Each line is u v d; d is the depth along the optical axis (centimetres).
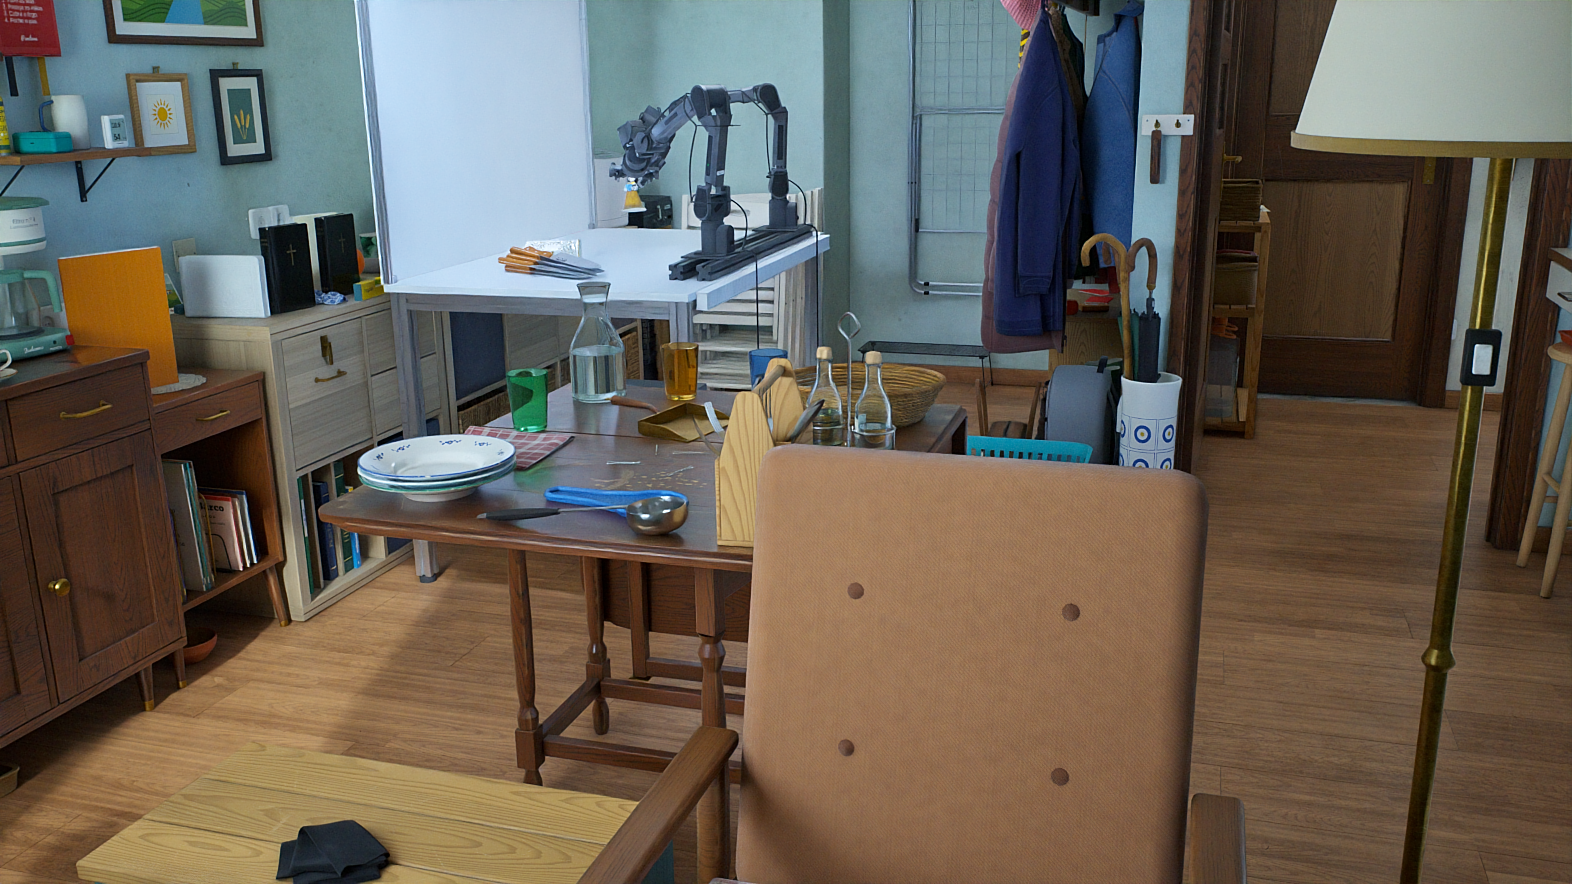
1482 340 117.2
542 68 425.5
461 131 380.0
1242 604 346.2
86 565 270.9
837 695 153.2
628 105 565.5
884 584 151.3
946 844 149.9
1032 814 147.0
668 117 359.8
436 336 394.7
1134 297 395.2
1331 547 386.1
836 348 585.9
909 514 150.3
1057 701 146.0
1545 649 316.9
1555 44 98.6
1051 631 146.0
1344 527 402.7
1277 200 547.5
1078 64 448.7
